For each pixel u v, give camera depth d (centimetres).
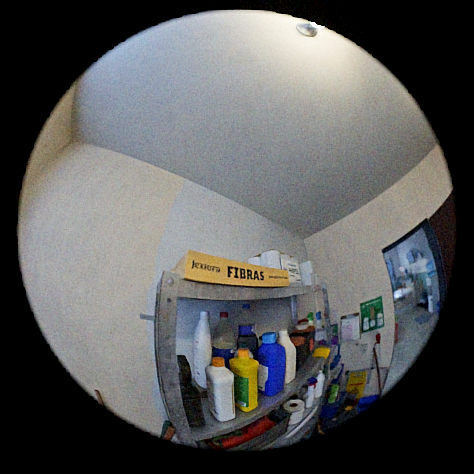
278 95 34.8
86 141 27.6
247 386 16.9
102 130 29.8
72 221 22.3
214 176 80.4
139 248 44.5
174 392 7.6
